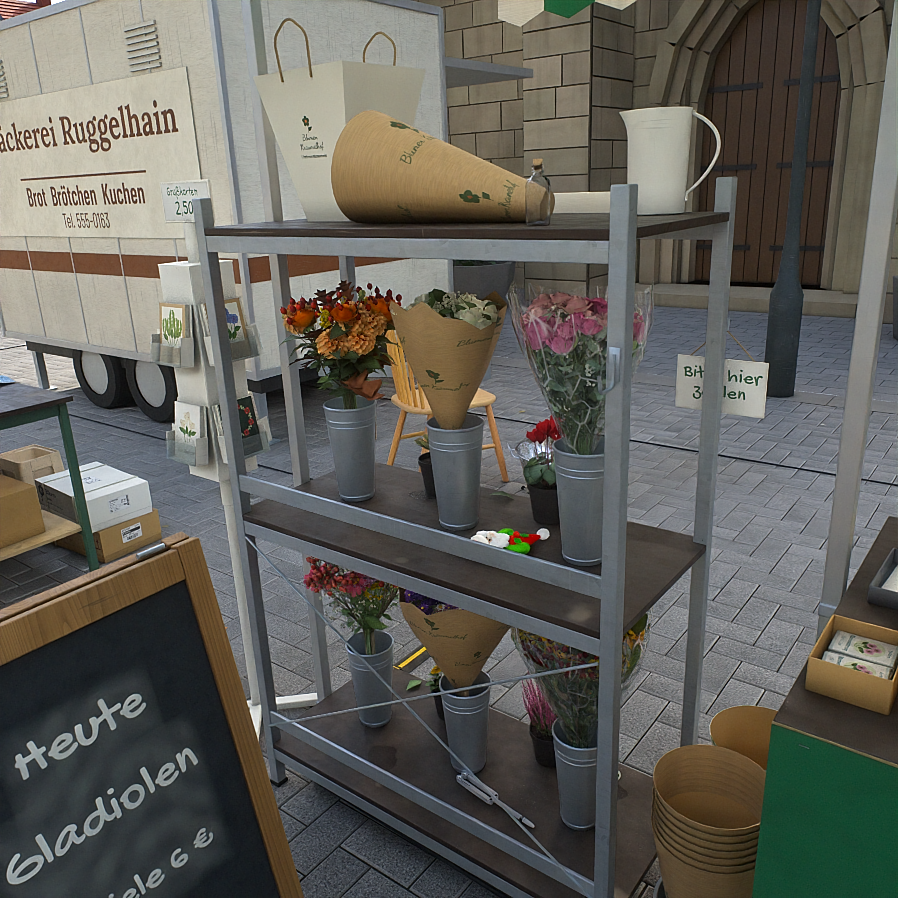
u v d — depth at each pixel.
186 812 1.361
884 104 1.086
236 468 1.864
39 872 1.175
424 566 1.607
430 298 1.632
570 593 1.479
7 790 1.147
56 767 1.201
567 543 1.577
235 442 1.849
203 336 2.008
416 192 1.416
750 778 1.473
